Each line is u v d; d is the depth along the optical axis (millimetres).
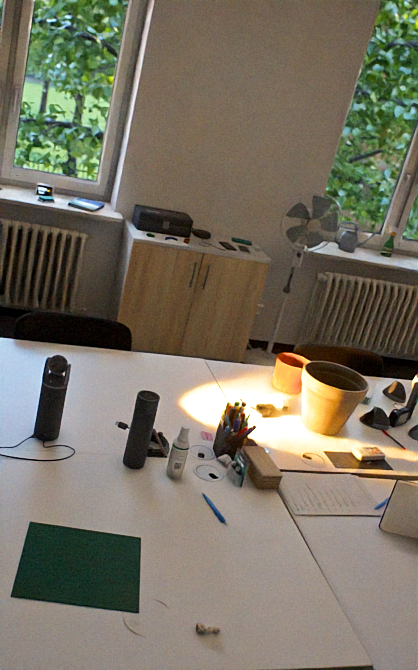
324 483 2308
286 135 4679
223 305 4608
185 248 4384
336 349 3260
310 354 3201
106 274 4804
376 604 1829
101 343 2916
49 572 1626
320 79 4576
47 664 1399
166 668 1456
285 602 1719
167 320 4565
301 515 2122
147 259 4364
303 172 4811
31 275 4558
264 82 4506
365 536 2098
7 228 4404
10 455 2017
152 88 4372
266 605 1694
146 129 4466
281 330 5285
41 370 2572
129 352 2894
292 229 4573
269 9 4331
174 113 4463
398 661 1661
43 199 4417
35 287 4585
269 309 5189
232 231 4875
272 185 4801
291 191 4849
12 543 1690
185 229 4537
